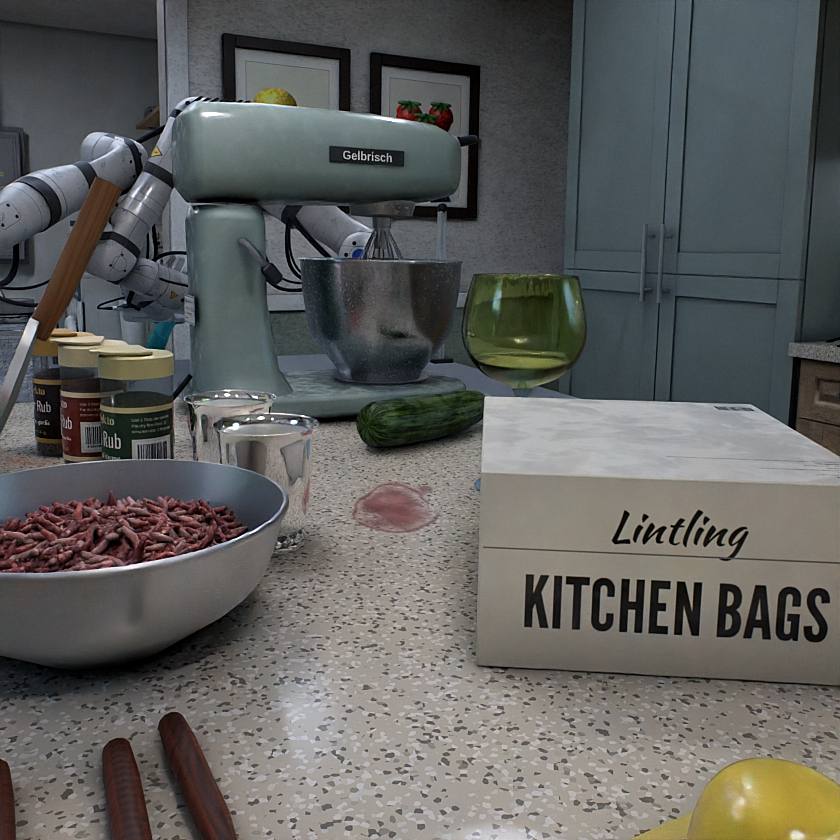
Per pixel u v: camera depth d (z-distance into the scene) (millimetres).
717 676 406
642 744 353
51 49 5168
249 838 293
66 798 313
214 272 950
